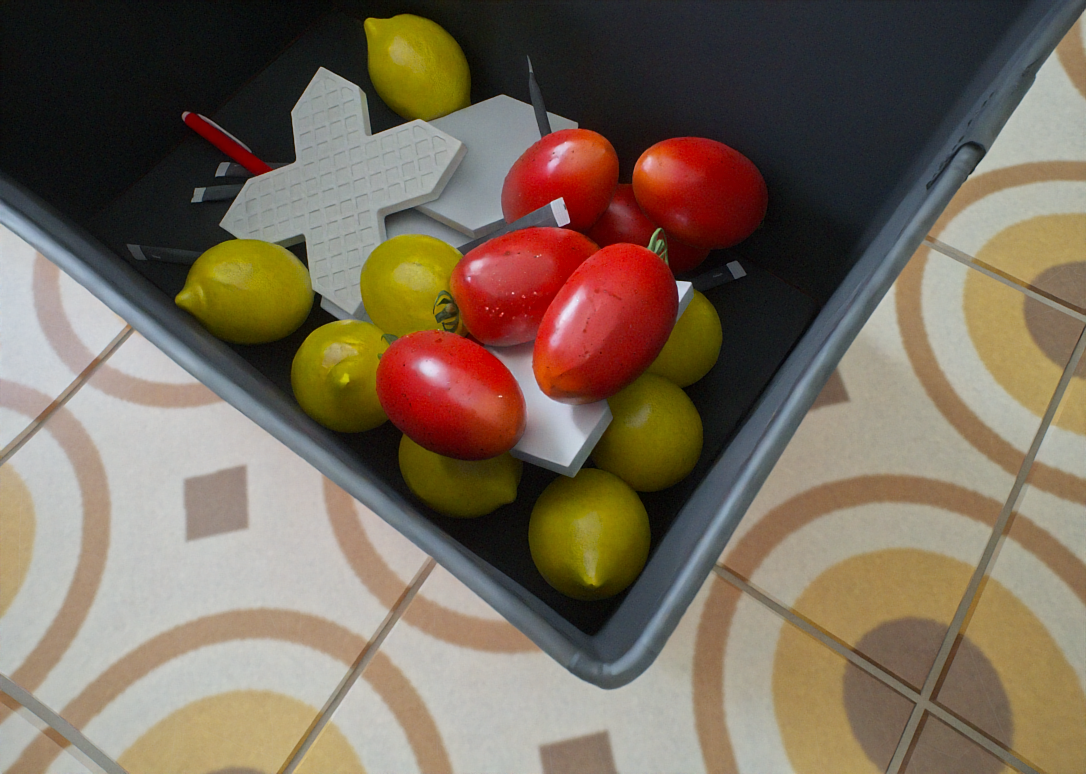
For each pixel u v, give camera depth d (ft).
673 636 1.107
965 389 1.239
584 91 1.250
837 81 0.891
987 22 0.723
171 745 1.073
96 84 1.278
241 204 1.329
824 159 1.012
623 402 1.016
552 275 0.952
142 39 1.299
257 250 1.164
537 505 1.020
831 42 0.852
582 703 1.076
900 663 1.083
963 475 1.184
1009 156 1.411
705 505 0.508
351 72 1.530
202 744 1.072
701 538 0.352
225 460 1.234
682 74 1.058
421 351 0.860
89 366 1.311
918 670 1.079
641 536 0.971
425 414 0.823
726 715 1.065
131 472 1.231
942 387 1.241
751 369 1.252
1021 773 1.033
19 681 1.116
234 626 1.133
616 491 0.988
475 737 1.064
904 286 1.315
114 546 1.185
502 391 0.820
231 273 1.121
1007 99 0.431
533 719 1.070
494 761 1.051
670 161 0.988
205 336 0.914
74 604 1.153
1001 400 1.229
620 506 0.967
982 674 1.074
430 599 1.138
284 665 1.109
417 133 1.252
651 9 0.994
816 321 0.986
